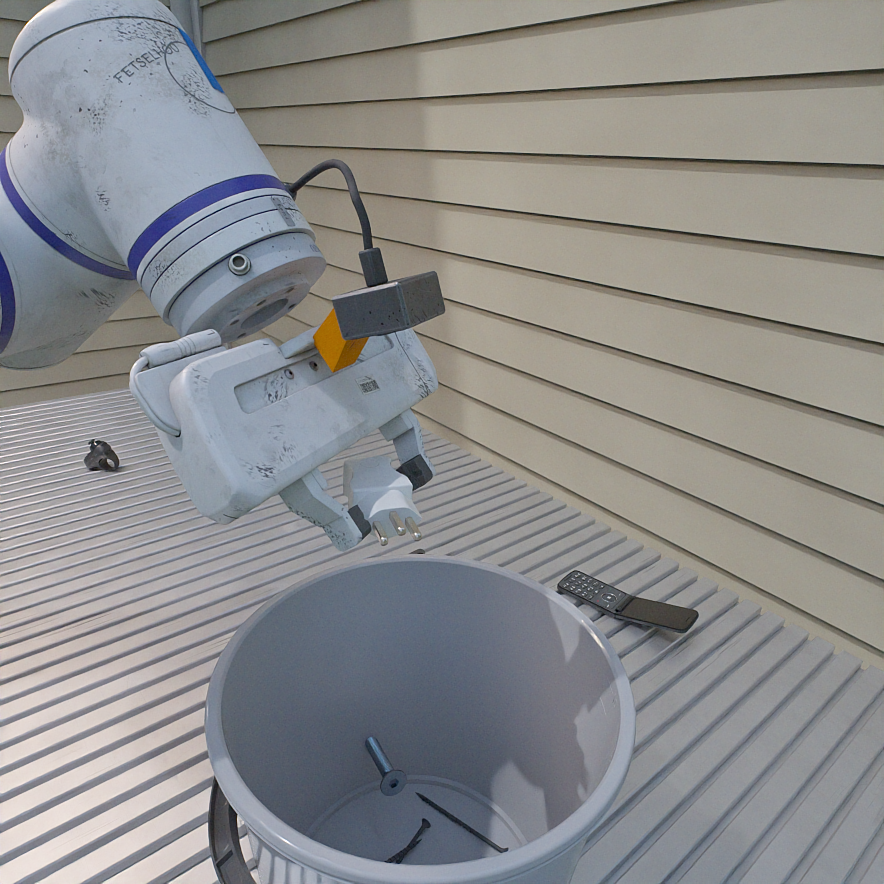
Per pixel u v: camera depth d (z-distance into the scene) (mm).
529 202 1279
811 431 958
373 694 586
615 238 1151
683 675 796
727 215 981
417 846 567
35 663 751
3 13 2004
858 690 769
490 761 595
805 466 970
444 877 309
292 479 316
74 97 319
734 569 1100
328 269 1971
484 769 601
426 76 1436
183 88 331
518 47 1225
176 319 347
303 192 1987
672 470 1156
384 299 312
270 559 962
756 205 947
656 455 1178
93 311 408
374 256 321
